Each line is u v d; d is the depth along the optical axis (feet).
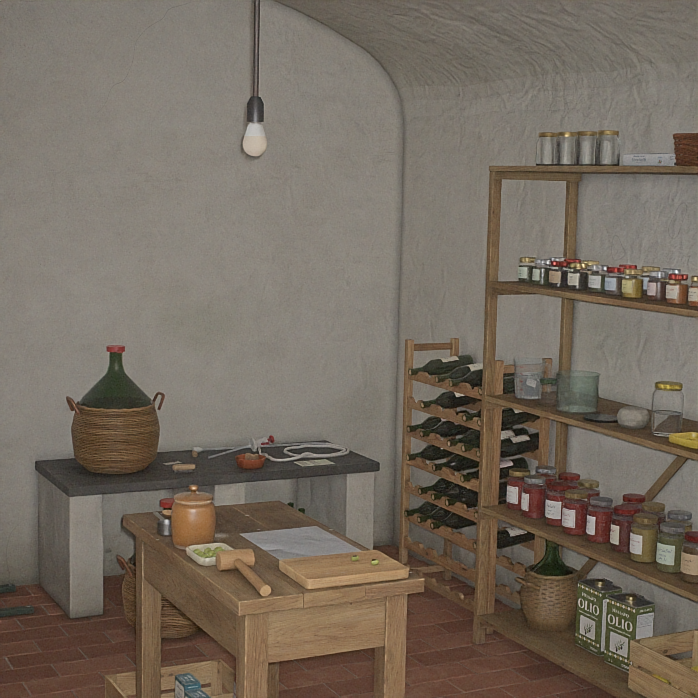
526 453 18.178
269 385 20.779
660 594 16.070
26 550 19.365
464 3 17.158
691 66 15.107
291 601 10.599
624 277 15.020
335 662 16.602
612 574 16.887
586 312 17.192
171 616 17.067
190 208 19.859
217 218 20.065
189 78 19.613
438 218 20.386
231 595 10.553
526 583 16.618
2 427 19.001
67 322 19.242
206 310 20.164
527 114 18.196
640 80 15.988
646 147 16.030
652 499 16.129
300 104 20.443
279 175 20.427
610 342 16.770
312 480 20.650
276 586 10.814
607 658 15.623
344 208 20.985
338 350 21.236
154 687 13.054
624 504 15.785
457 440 18.383
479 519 17.179
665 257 15.792
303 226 20.709
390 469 21.914
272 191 20.406
